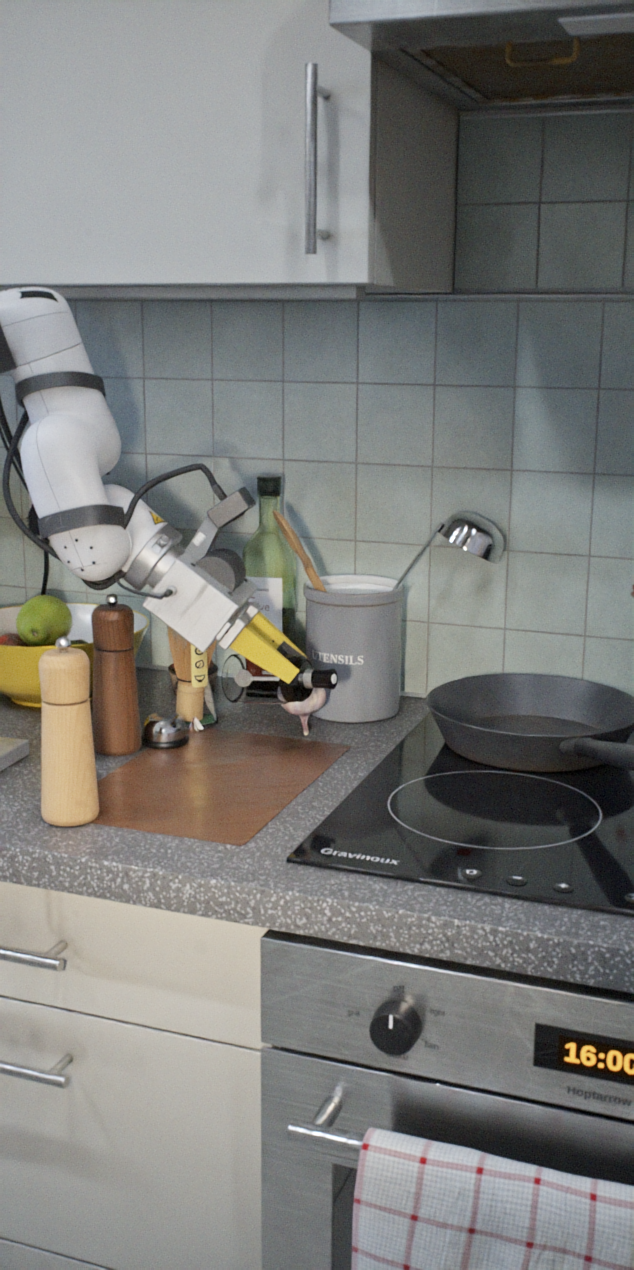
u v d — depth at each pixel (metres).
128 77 1.274
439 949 1.049
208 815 1.253
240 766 1.393
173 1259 1.274
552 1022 1.029
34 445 1.264
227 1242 1.246
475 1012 1.051
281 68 1.220
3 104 1.327
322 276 1.251
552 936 1.013
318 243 1.245
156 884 1.131
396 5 1.046
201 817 1.248
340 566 1.661
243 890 1.101
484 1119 1.071
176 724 1.452
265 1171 1.161
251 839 1.198
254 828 1.222
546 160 1.462
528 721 1.527
